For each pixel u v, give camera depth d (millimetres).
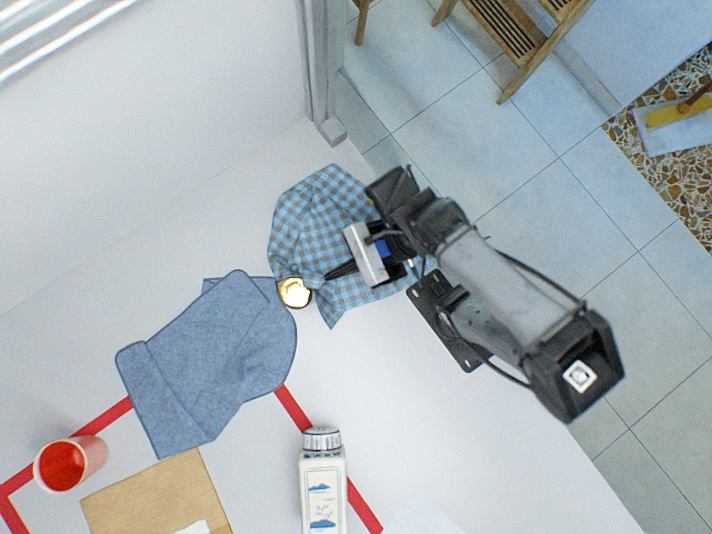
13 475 898
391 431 935
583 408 590
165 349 937
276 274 924
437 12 1908
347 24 1953
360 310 964
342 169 997
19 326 935
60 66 532
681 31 1501
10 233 733
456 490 924
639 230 1882
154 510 895
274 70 795
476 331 763
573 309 566
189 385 917
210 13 601
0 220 692
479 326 755
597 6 1687
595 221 1880
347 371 947
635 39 1646
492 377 956
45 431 910
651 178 1913
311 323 957
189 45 626
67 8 431
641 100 1957
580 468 939
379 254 760
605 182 1903
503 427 944
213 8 597
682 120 1930
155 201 926
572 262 1854
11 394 917
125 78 607
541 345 560
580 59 1884
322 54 777
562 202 1885
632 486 1749
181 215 976
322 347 951
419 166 1883
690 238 1885
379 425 935
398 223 722
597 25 1734
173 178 894
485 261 630
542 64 1962
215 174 985
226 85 749
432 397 946
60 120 600
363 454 927
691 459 1770
